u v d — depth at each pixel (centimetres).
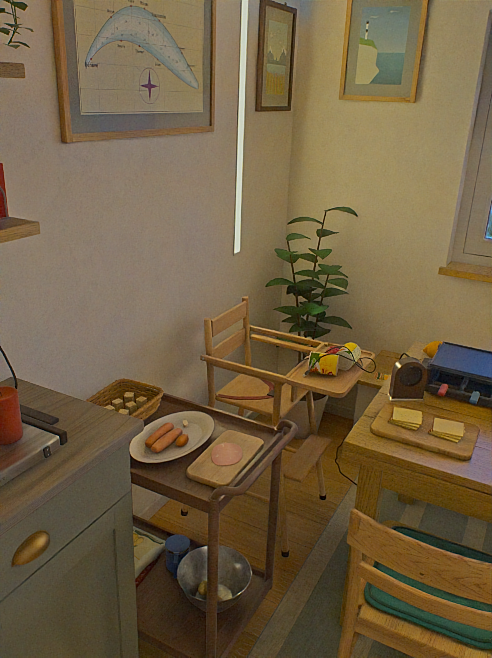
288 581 221.9
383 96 270.8
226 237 261.5
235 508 259.4
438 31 254.0
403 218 286.2
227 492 147.5
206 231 245.3
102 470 140.8
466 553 173.3
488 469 164.6
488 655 143.4
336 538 243.7
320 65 281.8
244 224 274.1
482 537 247.5
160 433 176.0
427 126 268.0
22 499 118.0
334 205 300.5
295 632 200.5
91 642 153.6
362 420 186.8
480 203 279.8
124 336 210.6
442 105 262.4
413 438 174.7
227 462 166.3
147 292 217.4
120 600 160.5
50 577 131.8
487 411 195.3
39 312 172.0
